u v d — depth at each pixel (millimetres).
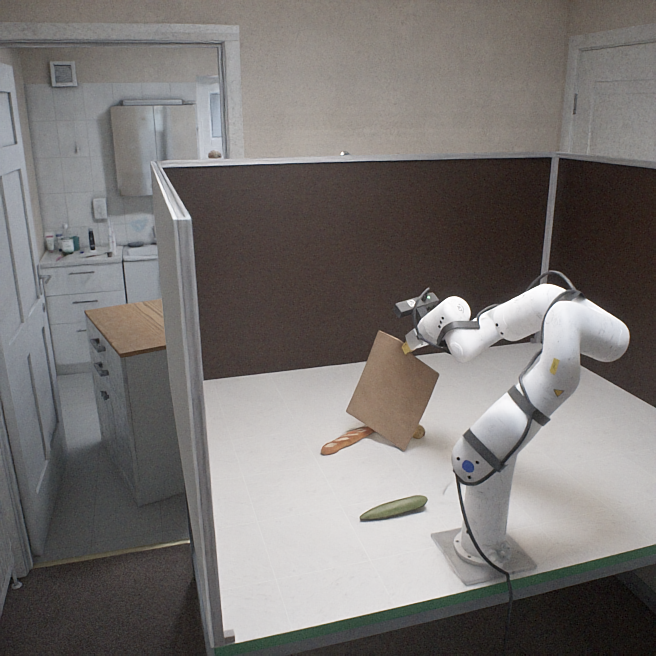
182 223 907
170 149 4508
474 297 2547
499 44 2438
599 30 2317
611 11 2246
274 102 2271
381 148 2434
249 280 2262
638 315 2120
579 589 2463
